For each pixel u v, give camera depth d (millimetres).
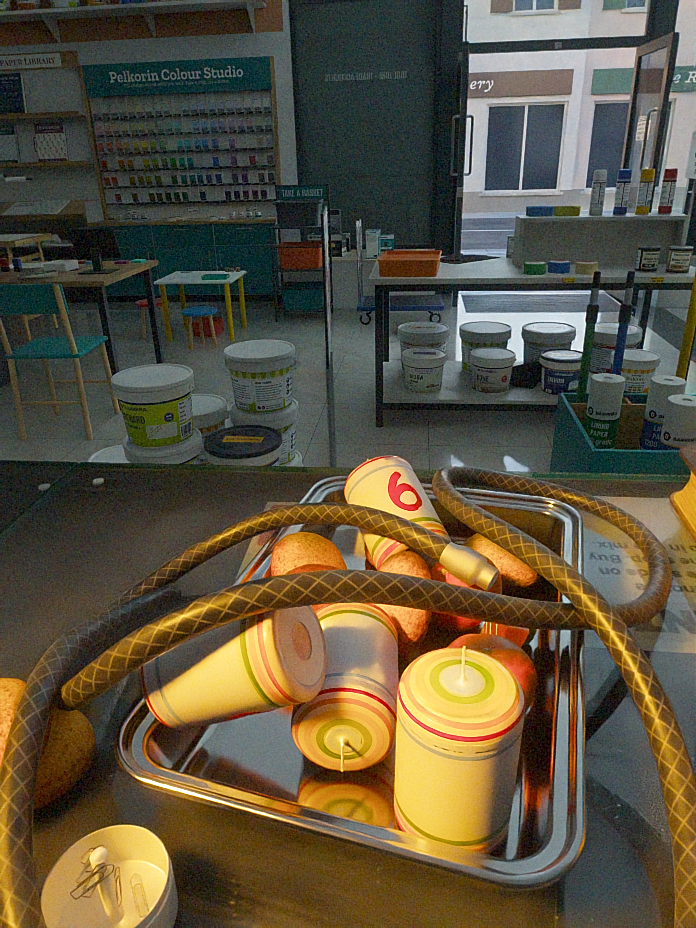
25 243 5276
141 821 314
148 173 6703
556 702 318
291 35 6130
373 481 444
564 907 273
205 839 304
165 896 252
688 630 427
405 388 3608
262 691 281
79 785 333
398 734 276
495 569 378
